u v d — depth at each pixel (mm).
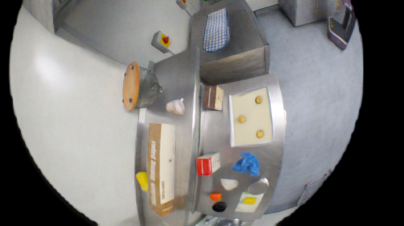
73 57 280
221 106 828
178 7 1063
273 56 1457
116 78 439
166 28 822
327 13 539
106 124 342
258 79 743
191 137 316
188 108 373
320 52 827
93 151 244
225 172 558
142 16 641
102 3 406
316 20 835
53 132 127
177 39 910
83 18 320
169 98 450
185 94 408
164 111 436
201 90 963
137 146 408
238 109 748
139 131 447
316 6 632
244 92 772
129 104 340
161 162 264
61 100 206
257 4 1706
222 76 887
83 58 320
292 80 1124
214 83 1035
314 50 928
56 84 199
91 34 359
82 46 319
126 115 432
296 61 1151
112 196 169
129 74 392
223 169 581
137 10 612
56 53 209
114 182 233
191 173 258
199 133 850
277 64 1371
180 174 266
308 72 954
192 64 450
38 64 125
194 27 977
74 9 271
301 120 814
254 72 787
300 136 719
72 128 211
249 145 569
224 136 719
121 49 488
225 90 886
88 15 342
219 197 413
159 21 771
